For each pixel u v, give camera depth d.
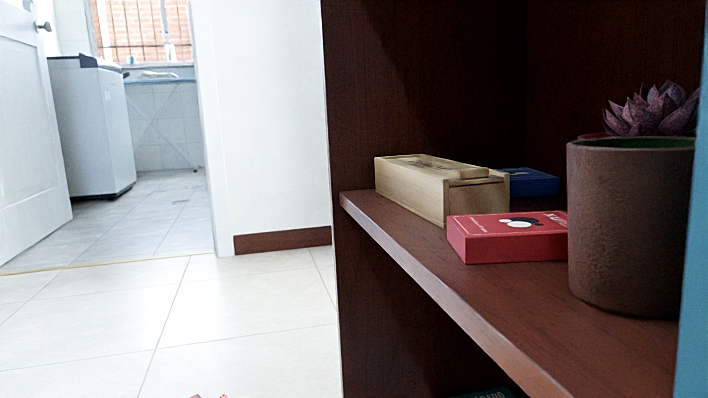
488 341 0.245
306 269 1.635
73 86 2.987
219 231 1.797
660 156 0.218
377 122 0.630
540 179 0.538
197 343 1.151
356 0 0.596
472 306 0.264
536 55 0.635
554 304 0.261
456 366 0.723
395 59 0.620
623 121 0.359
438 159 0.564
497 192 0.431
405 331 0.694
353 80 0.613
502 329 0.236
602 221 0.239
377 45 0.612
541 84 0.630
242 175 1.792
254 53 1.724
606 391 0.183
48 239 2.222
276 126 1.786
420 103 0.638
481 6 0.632
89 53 4.440
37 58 2.367
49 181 2.382
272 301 1.378
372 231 0.470
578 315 0.247
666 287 0.232
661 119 0.329
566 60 0.577
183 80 4.257
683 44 0.423
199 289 1.500
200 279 1.589
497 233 0.330
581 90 0.556
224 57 1.705
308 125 1.811
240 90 1.736
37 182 2.229
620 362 0.202
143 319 1.301
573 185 0.254
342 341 0.675
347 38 0.602
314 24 1.750
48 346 1.173
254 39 1.715
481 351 0.728
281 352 1.088
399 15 0.611
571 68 0.570
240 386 0.963
